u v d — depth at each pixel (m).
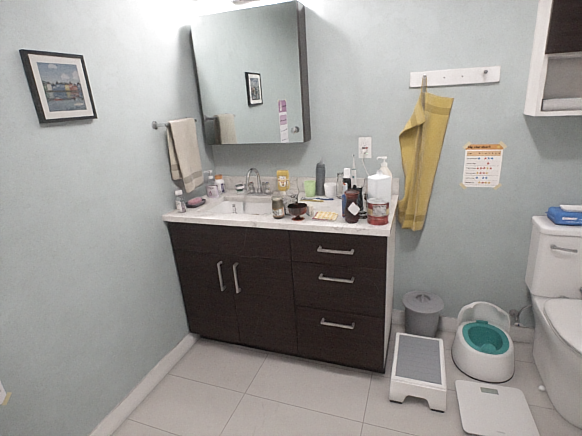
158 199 1.786
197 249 1.833
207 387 1.791
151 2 1.662
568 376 1.397
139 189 1.660
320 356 1.796
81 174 1.367
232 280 1.823
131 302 1.649
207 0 1.919
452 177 1.801
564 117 1.555
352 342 1.698
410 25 1.638
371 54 1.736
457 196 1.824
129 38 1.551
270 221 1.618
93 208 1.427
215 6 1.916
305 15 1.778
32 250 1.204
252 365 1.923
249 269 1.761
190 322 2.041
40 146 1.211
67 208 1.319
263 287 1.769
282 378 1.819
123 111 1.544
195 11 1.963
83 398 1.425
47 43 1.212
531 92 1.494
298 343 1.816
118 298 1.574
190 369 1.922
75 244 1.359
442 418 1.532
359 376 1.798
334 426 1.531
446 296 2.029
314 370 1.858
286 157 2.075
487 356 1.680
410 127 1.731
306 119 1.886
